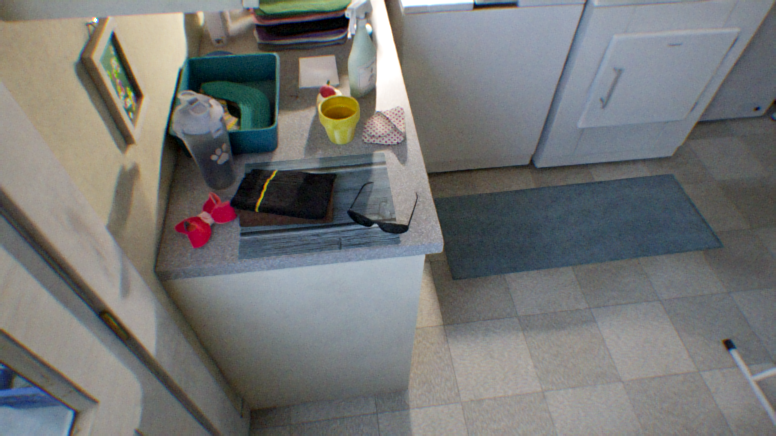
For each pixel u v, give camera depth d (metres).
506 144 2.331
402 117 1.295
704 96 2.216
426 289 2.048
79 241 0.716
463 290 2.047
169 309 1.093
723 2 1.852
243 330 1.270
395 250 1.077
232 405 1.488
